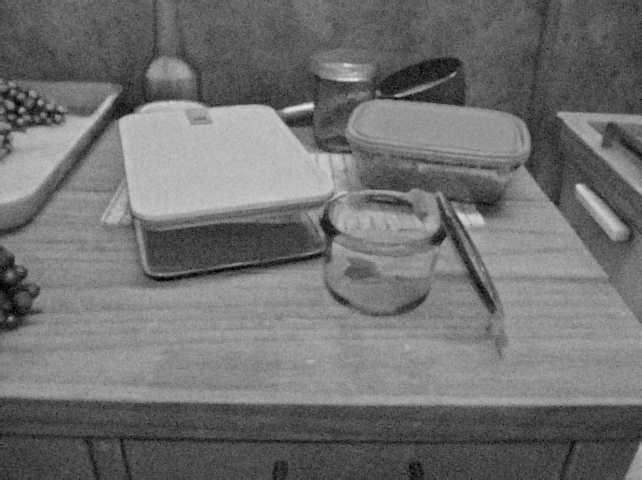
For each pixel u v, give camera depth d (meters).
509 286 0.544
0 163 0.730
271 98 0.972
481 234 0.625
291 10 0.904
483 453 0.486
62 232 0.600
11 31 0.909
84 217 0.628
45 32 0.911
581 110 0.991
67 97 0.911
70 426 0.423
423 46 0.935
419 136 0.652
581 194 0.758
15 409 0.414
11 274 0.453
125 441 0.472
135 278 0.535
